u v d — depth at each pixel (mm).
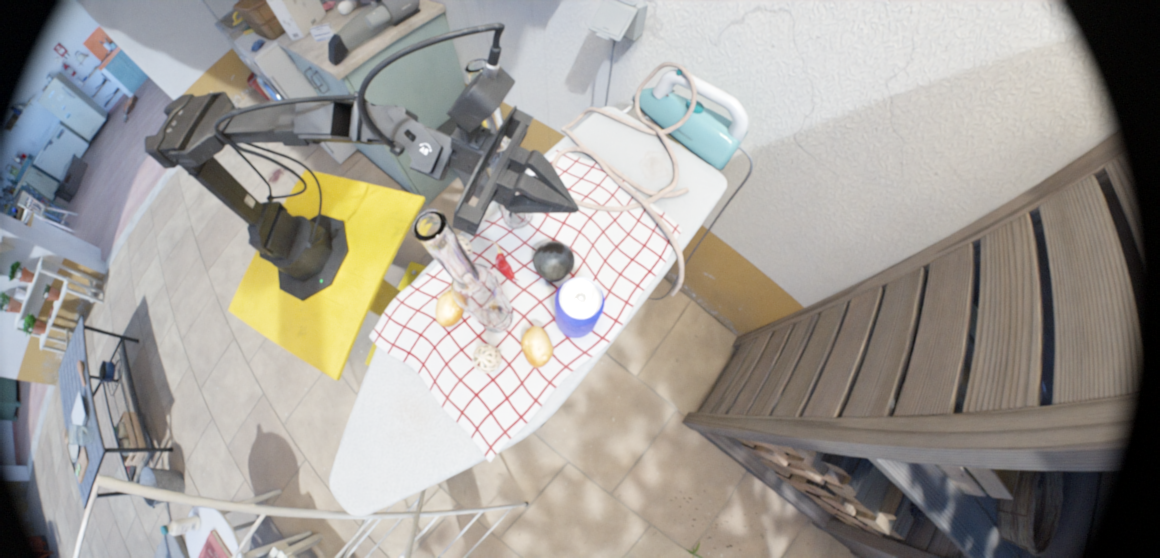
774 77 498
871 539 772
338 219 651
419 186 1472
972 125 266
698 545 1111
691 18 511
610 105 873
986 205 316
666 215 585
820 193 616
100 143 2467
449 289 546
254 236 456
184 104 226
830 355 641
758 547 1099
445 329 525
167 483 996
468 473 1231
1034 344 173
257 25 869
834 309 741
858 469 696
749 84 549
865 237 594
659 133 626
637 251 563
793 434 586
